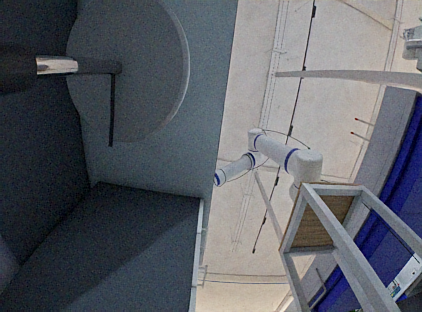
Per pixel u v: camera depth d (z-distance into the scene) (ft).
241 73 9.908
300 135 11.307
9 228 1.256
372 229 2.621
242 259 16.079
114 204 2.424
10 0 0.884
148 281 1.558
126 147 2.602
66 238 1.713
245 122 11.057
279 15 7.435
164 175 2.782
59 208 2.095
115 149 2.615
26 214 1.502
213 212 13.811
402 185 2.128
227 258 16.008
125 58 1.074
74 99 1.171
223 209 13.688
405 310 0.887
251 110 10.755
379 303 0.874
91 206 2.277
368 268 1.112
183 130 2.498
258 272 16.981
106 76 1.116
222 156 11.972
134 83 1.143
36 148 1.622
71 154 2.305
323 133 11.201
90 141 2.561
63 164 2.143
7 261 1.261
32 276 1.200
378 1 7.417
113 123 1.174
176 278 1.648
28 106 1.425
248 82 10.102
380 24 8.001
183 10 1.884
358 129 10.979
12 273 1.306
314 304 3.541
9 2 0.882
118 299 1.329
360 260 1.192
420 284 4.481
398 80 2.116
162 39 1.034
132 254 1.787
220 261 16.193
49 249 1.517
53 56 0.528
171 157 2.661
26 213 1.503
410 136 1.965
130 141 1.326
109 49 1.044
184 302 1.444
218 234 14.746
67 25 1.711
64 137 2.109
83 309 1.153
